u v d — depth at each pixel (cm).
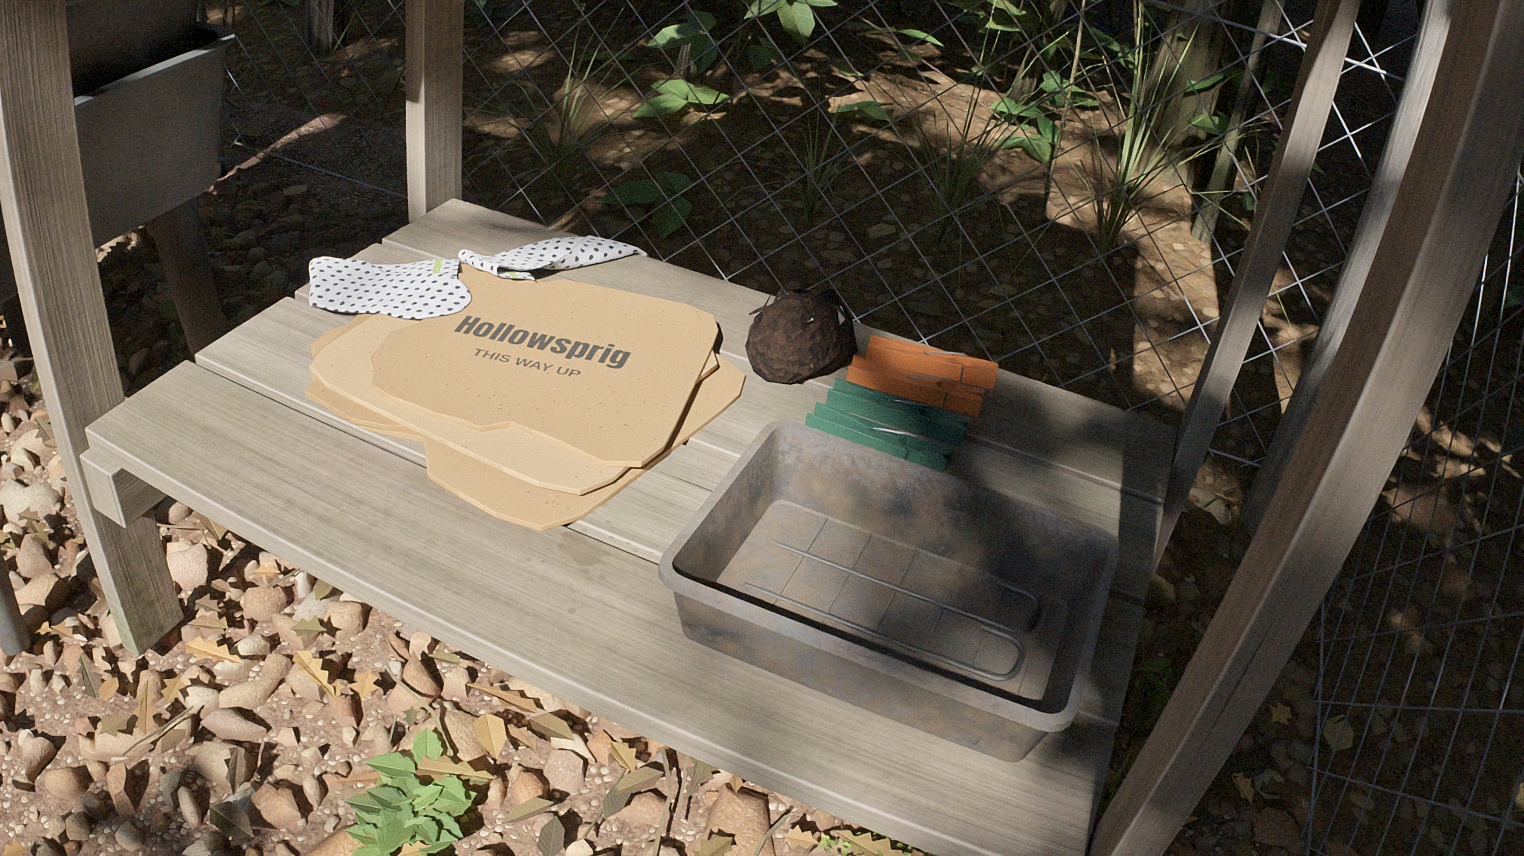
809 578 65.8
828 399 81.5
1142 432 83.9
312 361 78.7
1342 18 61.7
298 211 150.1
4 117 54.3
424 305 83.3
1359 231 94.5
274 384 75.7
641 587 63.9
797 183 157.9
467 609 60.6
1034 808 53.3
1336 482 33.1
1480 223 27.2
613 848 76.1
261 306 130.8
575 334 82.6
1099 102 200.0
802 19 171.7
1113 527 73.5
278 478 67.4
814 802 54.0
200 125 80.3
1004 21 198.1
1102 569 61.7
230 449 69.1
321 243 144.7
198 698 78.5
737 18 237.1
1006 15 198.7
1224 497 116.1
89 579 86.1
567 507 68.3
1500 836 43.2
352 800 72.4
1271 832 79.6
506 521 67.1
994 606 65.4
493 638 59.1
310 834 72.4
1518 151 25.7
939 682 52.9
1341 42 62.5
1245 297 73.8
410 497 67.8
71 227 62.6
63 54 57.0
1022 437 81.4
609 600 62.7
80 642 82.7
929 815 52.5
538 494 69.0
